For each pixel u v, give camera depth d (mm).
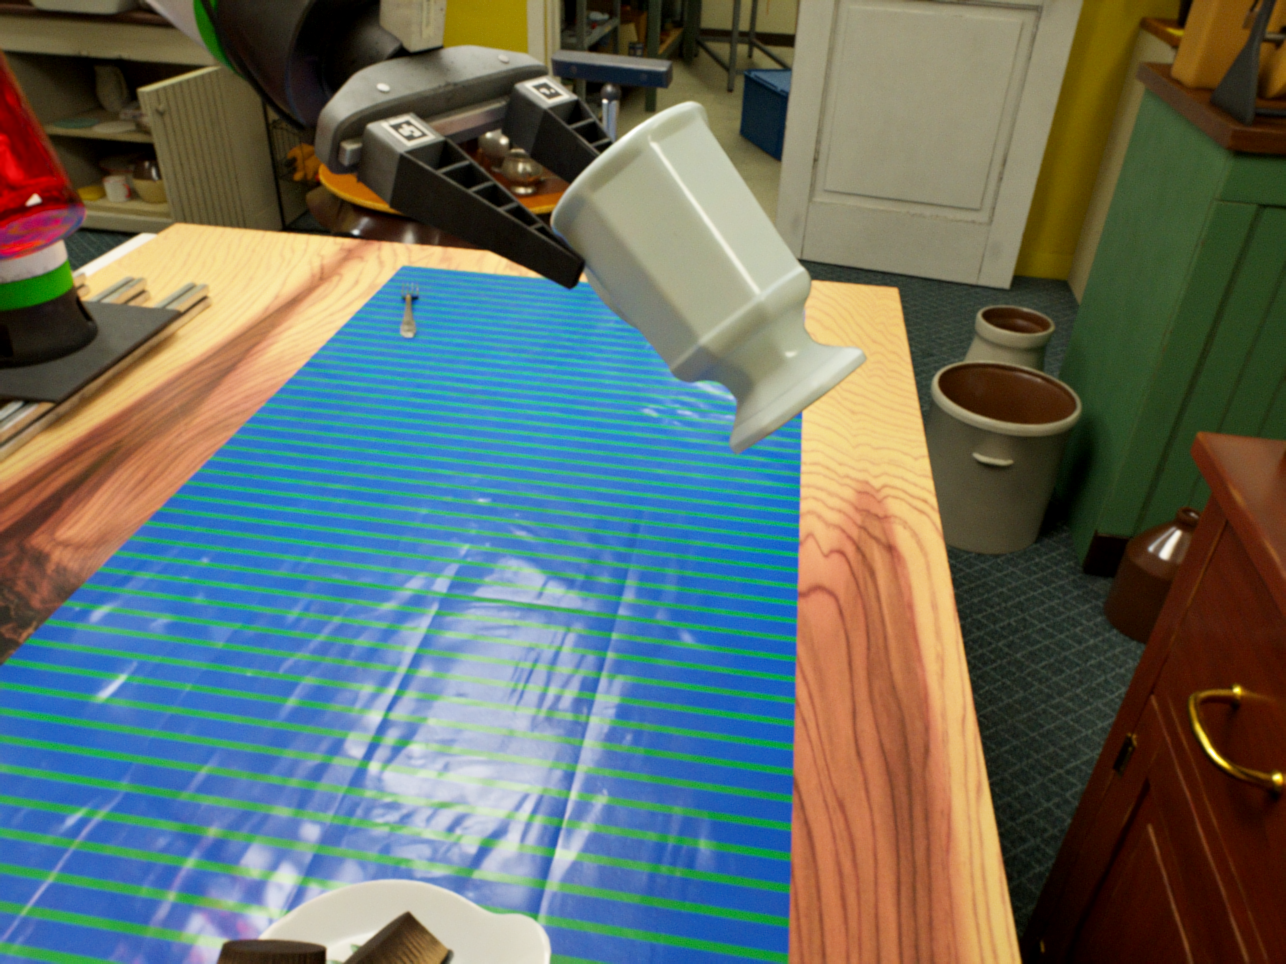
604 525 960
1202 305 1827
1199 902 806
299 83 497
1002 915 623
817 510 997
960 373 2287
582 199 430
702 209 423
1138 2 3203
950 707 773
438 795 683
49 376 1097
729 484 1030
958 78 3285
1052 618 2048
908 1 3220
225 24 494
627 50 5935
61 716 730
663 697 769
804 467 1066
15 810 659
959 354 3119
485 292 1438
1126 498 2065
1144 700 966
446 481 1014
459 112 502
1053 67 3177
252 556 898
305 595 855
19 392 1064
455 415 1130
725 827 670
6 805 662
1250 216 1731
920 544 955
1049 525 2335
